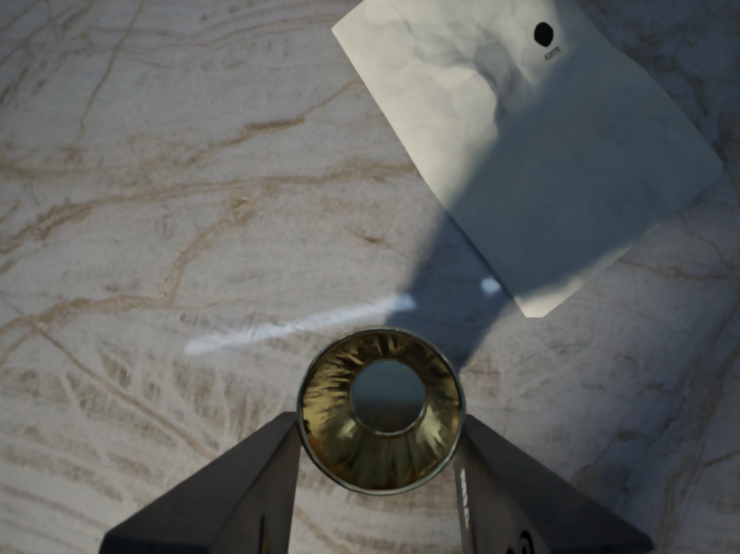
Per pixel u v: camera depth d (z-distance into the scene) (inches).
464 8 8.23
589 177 7.90
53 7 10.46
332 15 9.60
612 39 9.07
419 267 8.43
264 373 8.27
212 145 9.18
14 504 8.08
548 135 8.52
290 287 8.52
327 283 8.49
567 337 8.02
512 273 8.00
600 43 9.00
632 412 7.69
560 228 7.84
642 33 9.07
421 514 7.64
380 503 7.72
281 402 8.15
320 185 8.85
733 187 8.30
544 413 7.81
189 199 9.00
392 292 8.38
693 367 7.74
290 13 9.69
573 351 7.97
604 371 7.86
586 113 8.41
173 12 9.98
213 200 8.95
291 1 9.76
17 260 9.07
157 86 9.58
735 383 7.61
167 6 10.04
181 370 8.37
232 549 3.02
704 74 8.80
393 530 7.61
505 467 4.12
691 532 7.17
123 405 8.32
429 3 8.06
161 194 9.07
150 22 9.98
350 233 8.63
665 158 7.88
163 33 9.87
